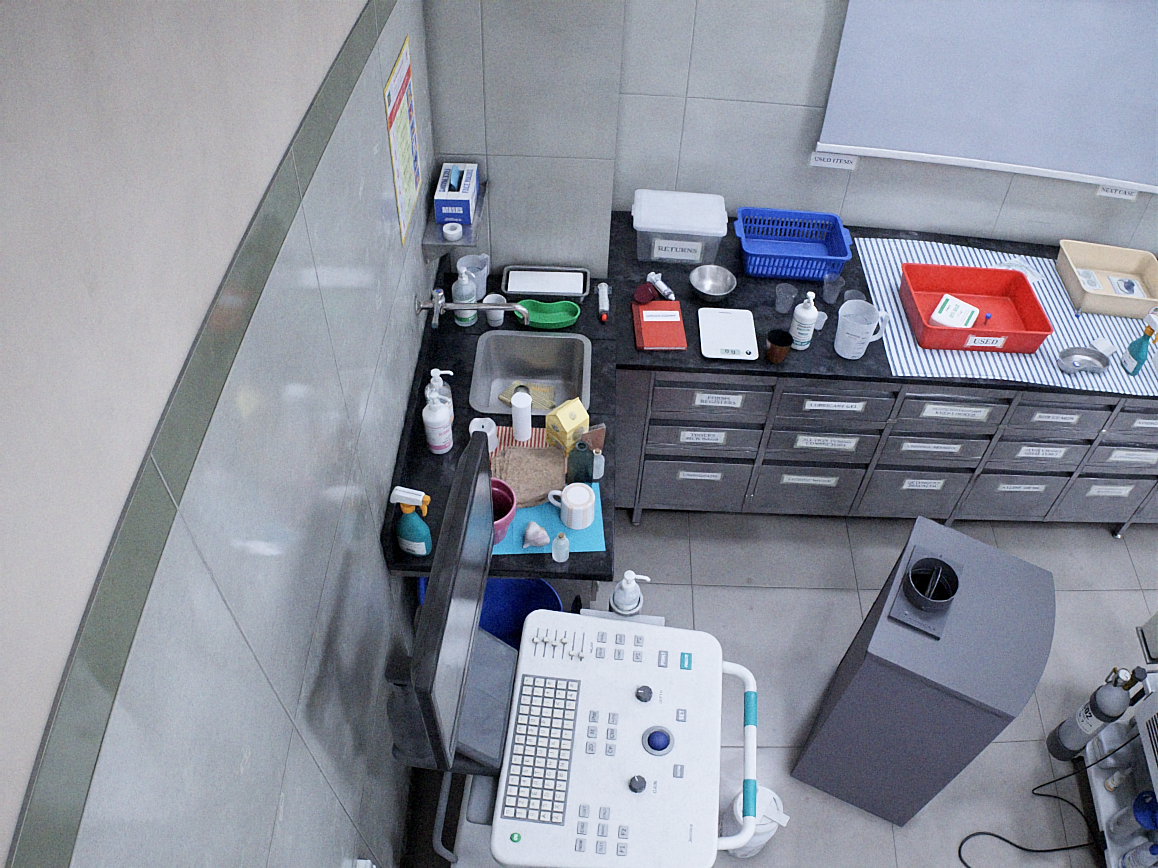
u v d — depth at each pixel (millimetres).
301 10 1284
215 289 1068
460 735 1681
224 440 1111
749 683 1898
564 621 1975
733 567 3192
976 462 2960
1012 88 2628
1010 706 1936
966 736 2078
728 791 2650
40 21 623
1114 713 2274
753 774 1763
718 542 3262
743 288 2898
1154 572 3177
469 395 2526
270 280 1252
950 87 2652
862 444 2913
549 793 1711
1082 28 2436
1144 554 3234
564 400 2760
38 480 694
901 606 2101
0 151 600
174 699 963
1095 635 2999
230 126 1066
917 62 2598
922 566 2165
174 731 960
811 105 2809
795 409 2801
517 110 2440
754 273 2919
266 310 1244
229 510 1137
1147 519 3183
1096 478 3003
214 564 1088
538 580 2722
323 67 1431
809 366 2668
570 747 1780
